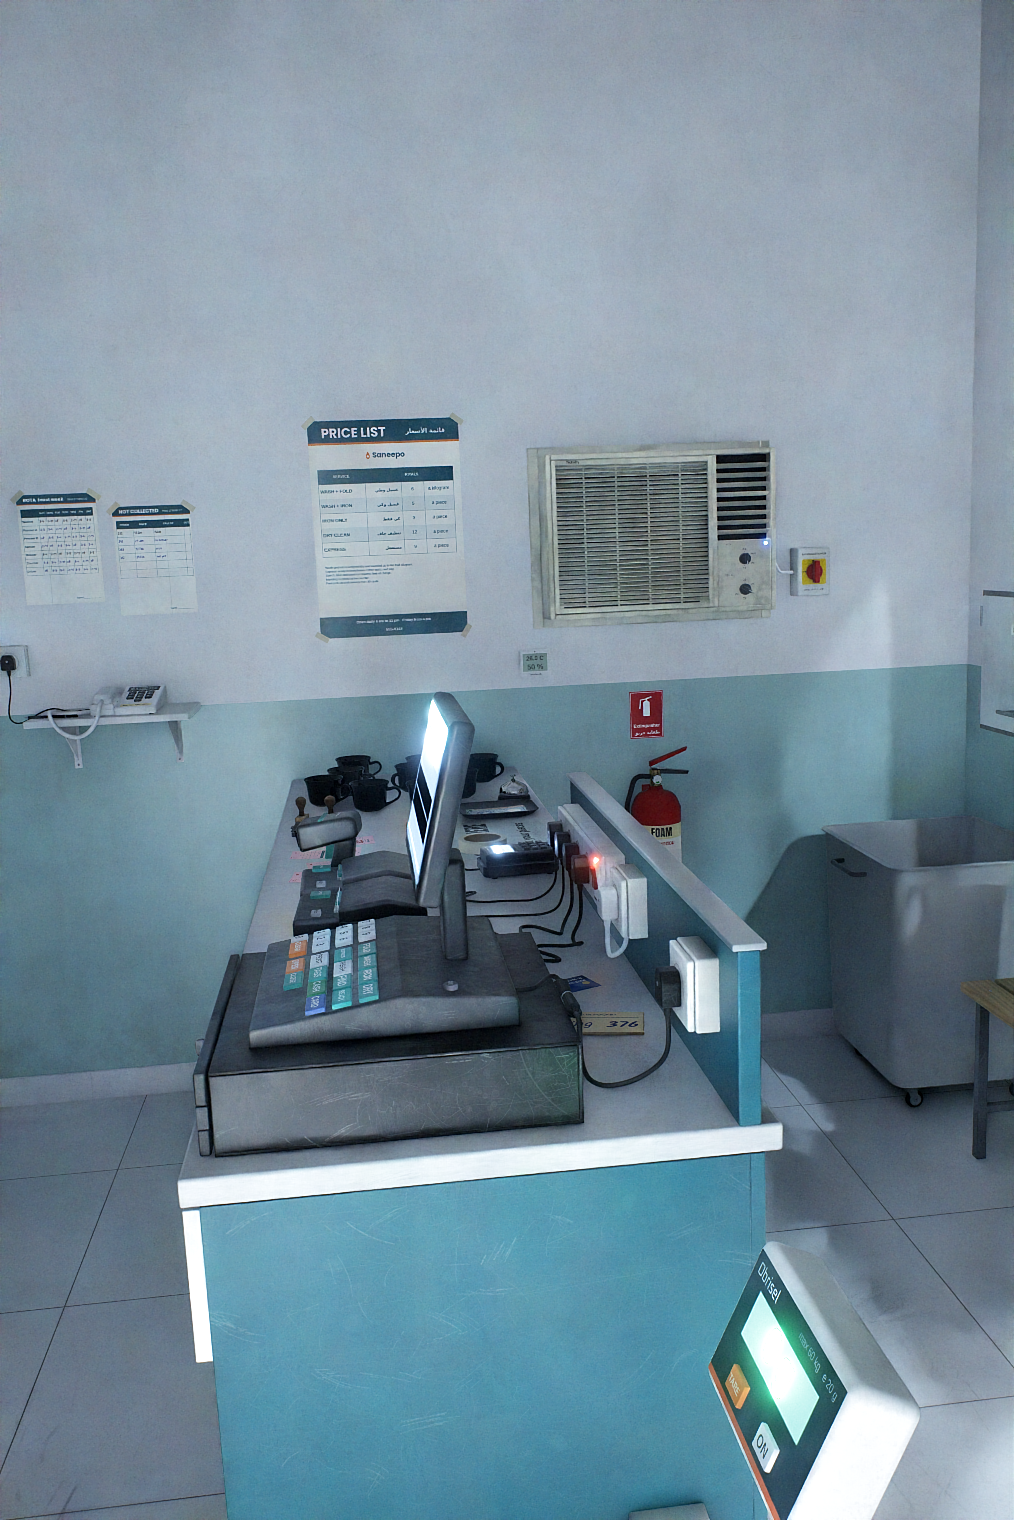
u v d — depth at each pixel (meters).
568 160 3.460
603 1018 1.694
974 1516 2.015
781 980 3.942
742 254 3.559
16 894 3.611
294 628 3.581
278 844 2.828
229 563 3.530
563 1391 1.403
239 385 3.454
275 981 1.523
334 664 3.611
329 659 3.607
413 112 3.392
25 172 3.302
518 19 3.385
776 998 3.950
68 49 3.266
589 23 3.408
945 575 3.788
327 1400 1.369
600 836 2.032
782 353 3.618
